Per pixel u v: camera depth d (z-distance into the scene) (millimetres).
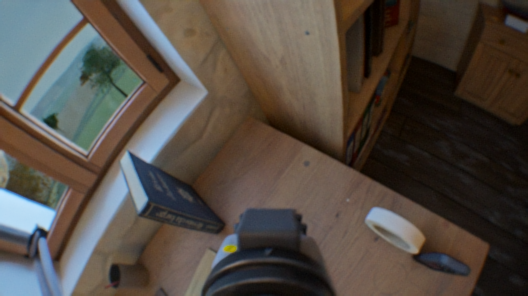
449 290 201
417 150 1121
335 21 200
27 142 233
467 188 852
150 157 426
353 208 362
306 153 464
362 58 446
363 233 329
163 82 510
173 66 489
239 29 332
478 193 799
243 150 531
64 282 309
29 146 239
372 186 370
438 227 274
